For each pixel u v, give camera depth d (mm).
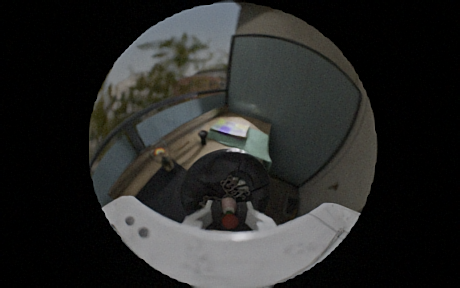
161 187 219
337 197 242
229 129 535
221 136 491
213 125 590
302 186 998
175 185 243
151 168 266
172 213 166
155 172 256
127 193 124
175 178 263
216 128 526
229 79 681
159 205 168
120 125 113
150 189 195
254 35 257
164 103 293
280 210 829
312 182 773
